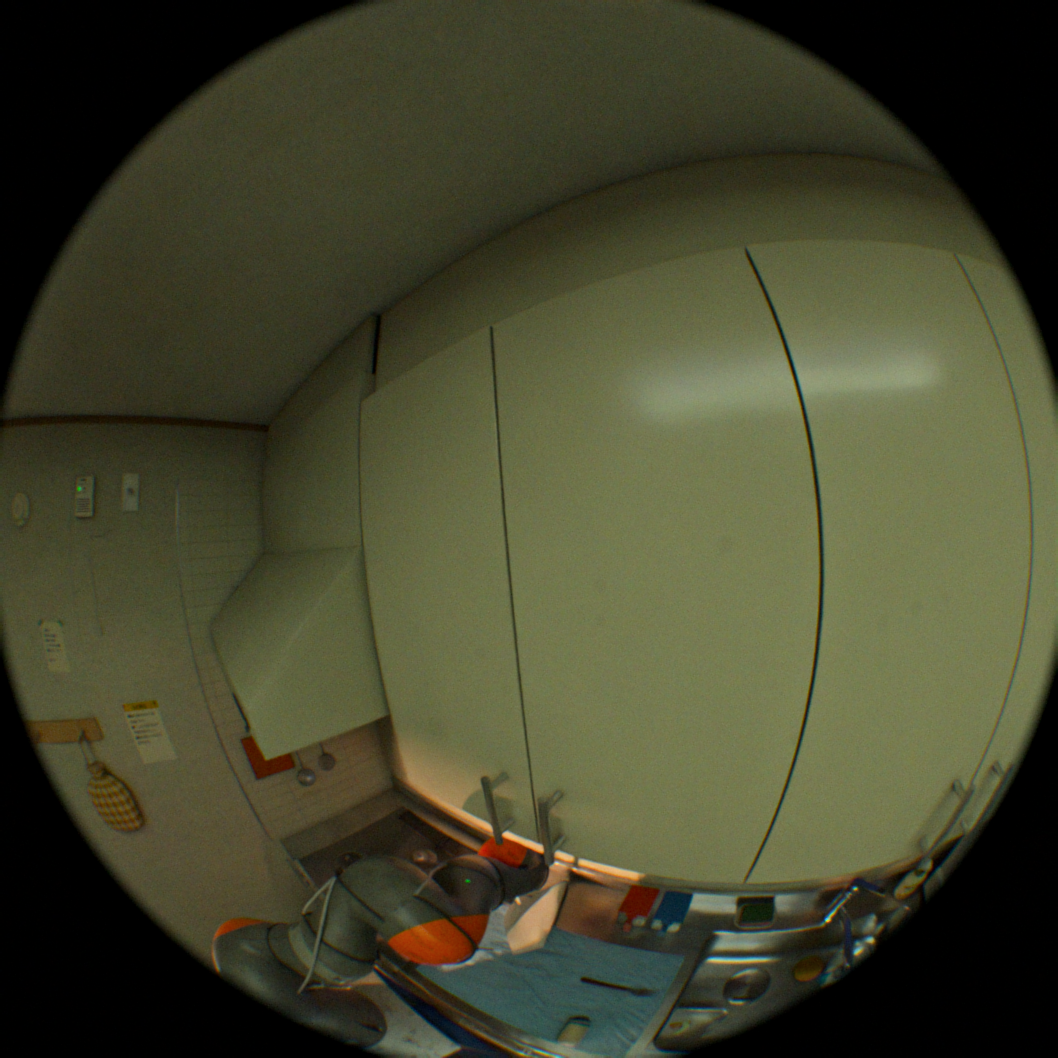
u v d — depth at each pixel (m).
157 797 0.332
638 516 0.289
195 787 0.489
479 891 0.340
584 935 0.439
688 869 0.238
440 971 0.293
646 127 0.190
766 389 0.221
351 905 0.216
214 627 0.683
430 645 0.443
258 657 0.413
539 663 0.348
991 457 0.083
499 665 0.377
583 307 0.306
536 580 0.347
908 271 0.106
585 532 0.317
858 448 0.179
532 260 0.371
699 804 0.245
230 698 0.733
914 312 0.117
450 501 0.410
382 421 0.493
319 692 0.423
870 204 0.113
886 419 0.160
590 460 0.311
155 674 0.514
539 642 0.347
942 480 0.128
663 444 0.274
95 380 0.257
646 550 0.286
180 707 0.561
